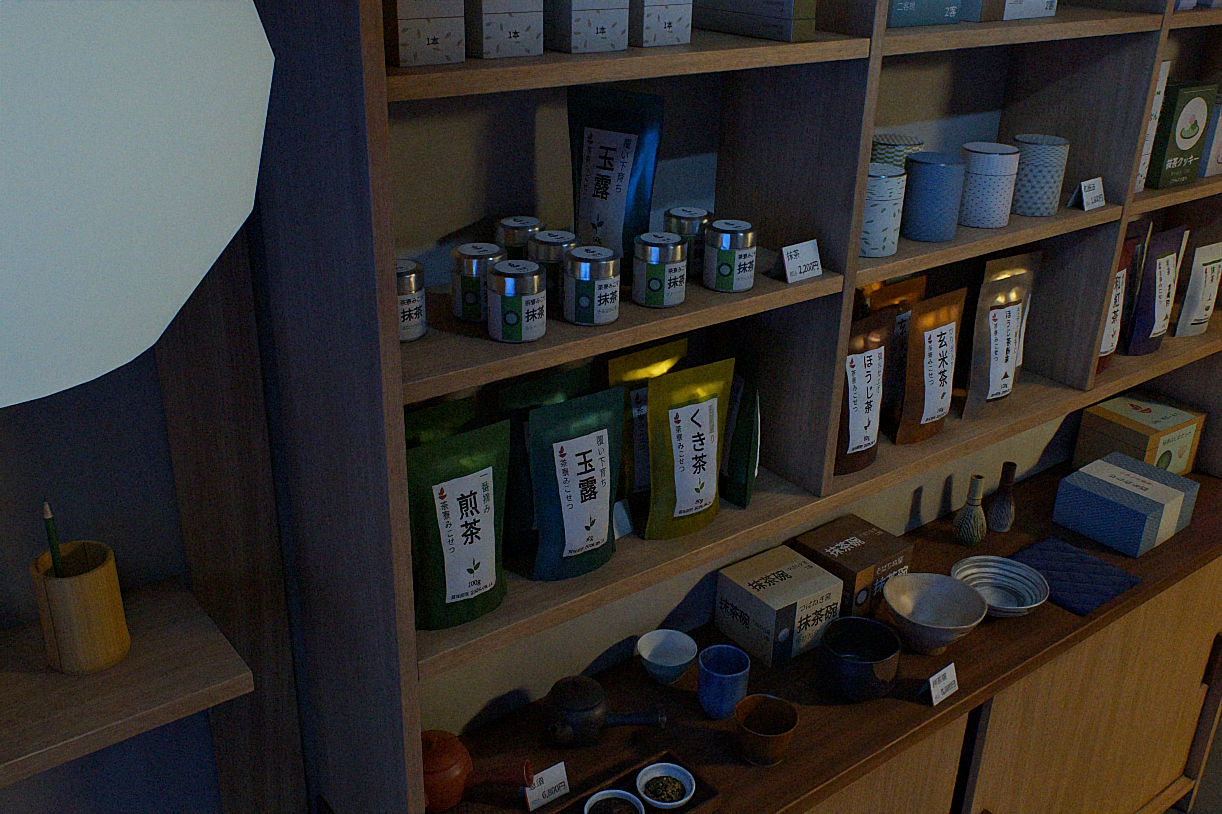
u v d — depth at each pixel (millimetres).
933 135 1697
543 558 1247
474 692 1509
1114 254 1688
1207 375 2221
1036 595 1799
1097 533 2011
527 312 1091
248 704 1300
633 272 1210
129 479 1130
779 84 1337
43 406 1056
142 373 1102
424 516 1112
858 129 1261
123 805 1253
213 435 1161
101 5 324
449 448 1112
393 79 904
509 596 1229
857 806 1609
